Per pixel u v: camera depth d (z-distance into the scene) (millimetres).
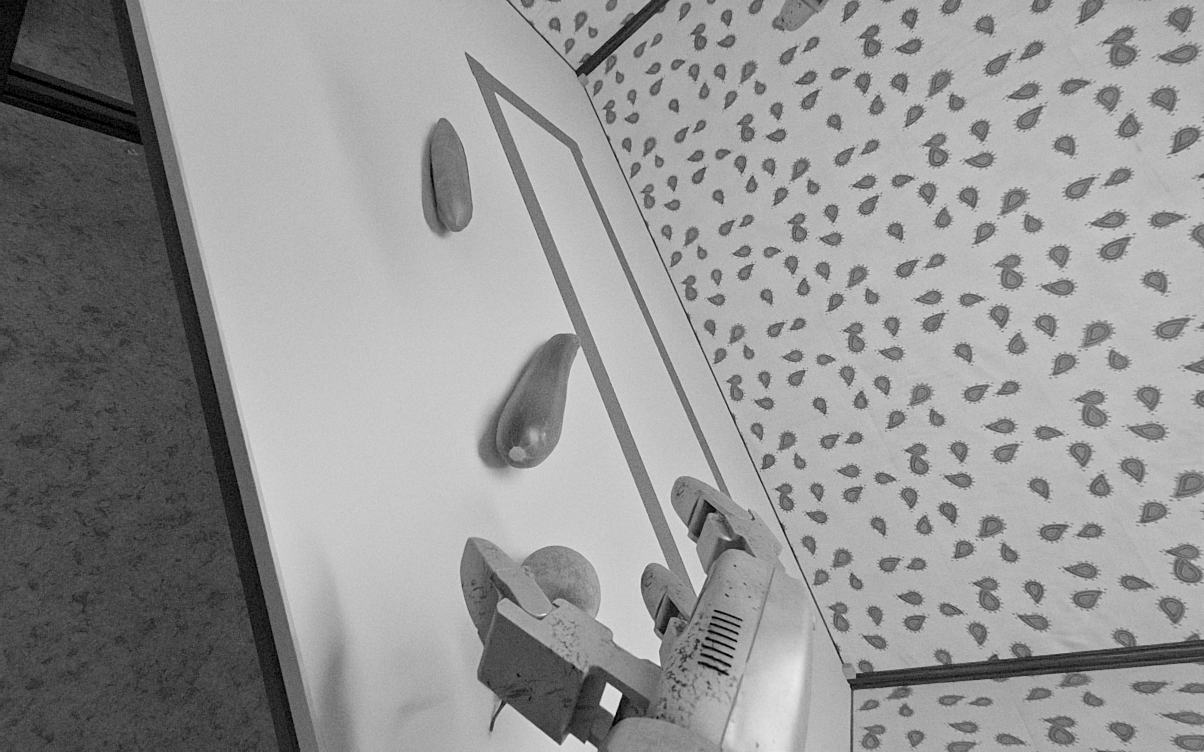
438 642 265
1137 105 674
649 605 250
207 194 264
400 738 229
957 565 795
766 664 124
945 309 793
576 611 157
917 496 820
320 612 224
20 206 815
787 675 123
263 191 294
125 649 701
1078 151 706
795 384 916
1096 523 707
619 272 784
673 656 132
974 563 783
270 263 278
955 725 700
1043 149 726
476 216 488
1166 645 670
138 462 801
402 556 269
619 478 503
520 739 281
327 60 398
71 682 649
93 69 1006
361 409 286
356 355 300
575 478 438
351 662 226
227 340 241
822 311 888
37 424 724
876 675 847
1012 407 753
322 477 251
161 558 774
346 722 214
